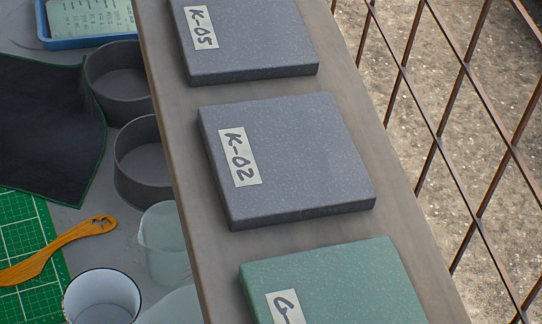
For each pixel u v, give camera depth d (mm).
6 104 1169
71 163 1114
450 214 2244
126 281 893
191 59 619
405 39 2711
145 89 1219
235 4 668
